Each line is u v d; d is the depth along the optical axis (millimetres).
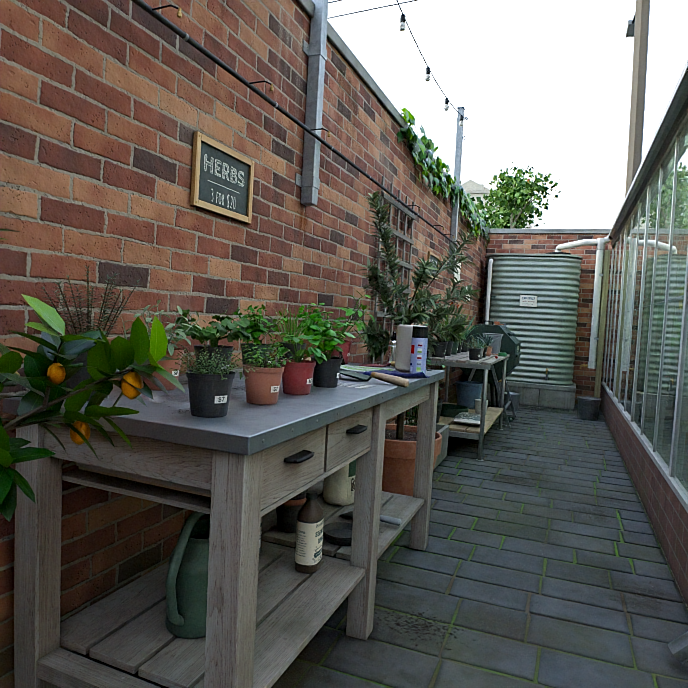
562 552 2573
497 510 3130
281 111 2168
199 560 1340
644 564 2472
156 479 1185
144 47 1578
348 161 2830
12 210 1239
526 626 1923
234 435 989
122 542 1638
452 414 4838
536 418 6387
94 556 1538
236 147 2049
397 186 3934
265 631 1382
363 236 3363
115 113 1499
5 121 1206
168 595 1267
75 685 1187
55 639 1279
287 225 2460
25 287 1285
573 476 3930
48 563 1251
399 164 3943
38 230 1306
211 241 1949
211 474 1054
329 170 2836
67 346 751
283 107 2351
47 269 1337
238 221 2098
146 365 763
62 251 1374
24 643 1240
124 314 1587
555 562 2457
